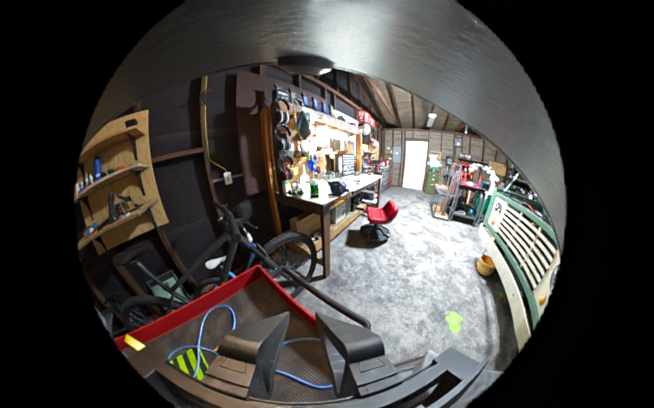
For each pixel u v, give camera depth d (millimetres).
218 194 1071
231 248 619
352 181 1712
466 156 2889
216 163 989
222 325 224
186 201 828
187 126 673
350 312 260
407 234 1956
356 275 1327
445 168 3755
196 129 747
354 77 2441
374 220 1652
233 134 1038
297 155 1404
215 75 656
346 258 1599
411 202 3380
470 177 2915
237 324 239
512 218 460
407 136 4357
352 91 2501
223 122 919
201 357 118
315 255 1224
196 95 620
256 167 1255
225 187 1116
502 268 423
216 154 966
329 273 1353
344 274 1356
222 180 1076
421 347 493
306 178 1610
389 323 767
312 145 1686
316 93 1707
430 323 646
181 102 544
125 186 312
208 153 873
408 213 2712
